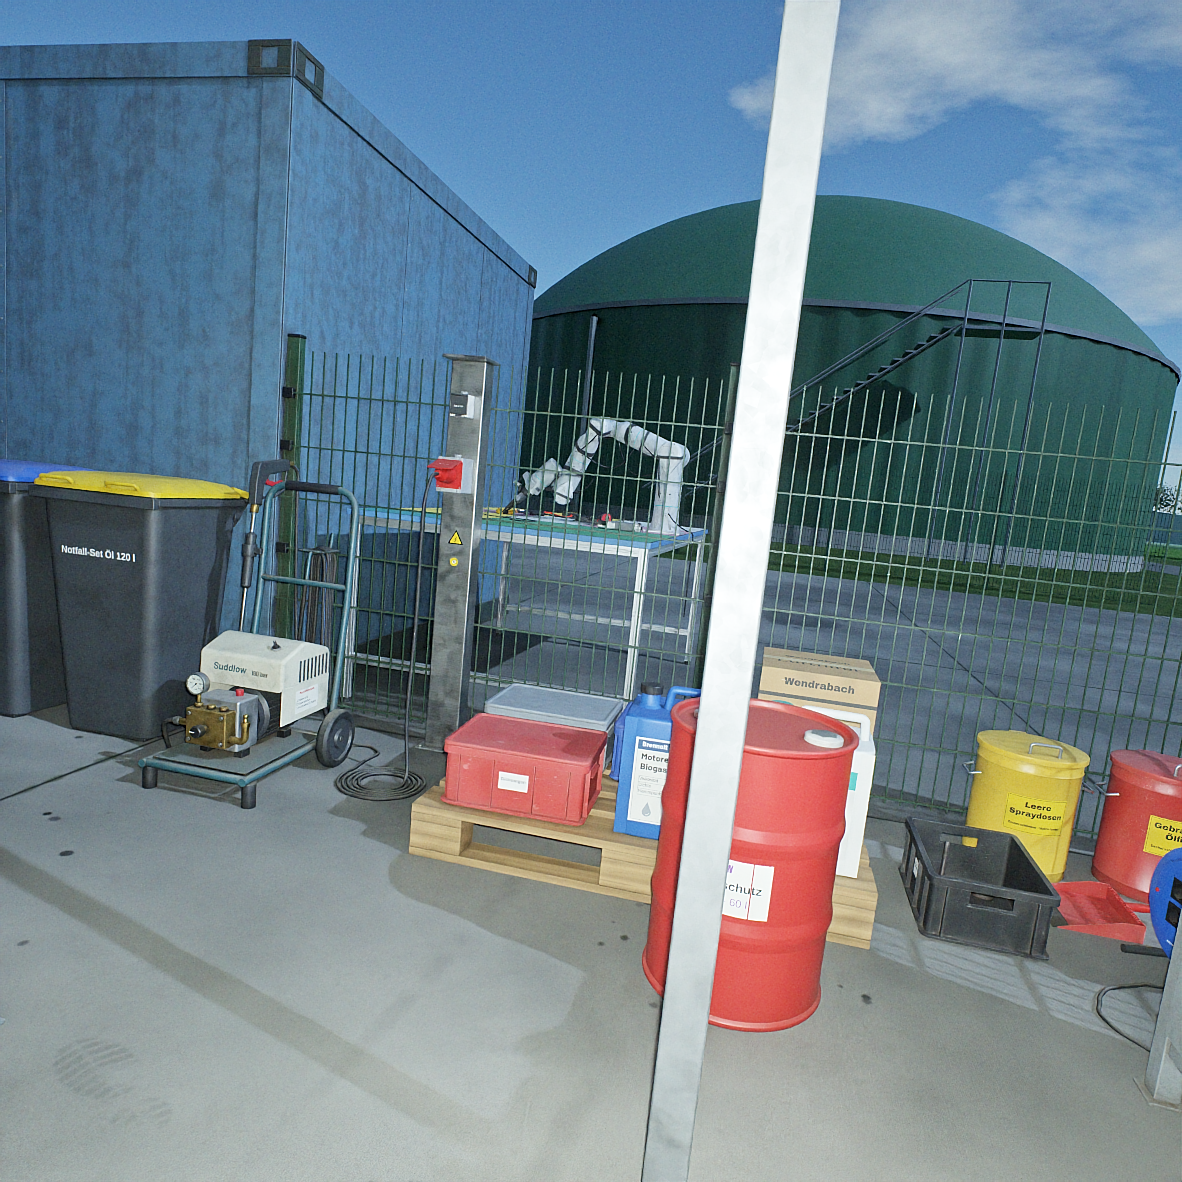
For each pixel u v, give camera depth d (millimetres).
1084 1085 1539
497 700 2609
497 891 2040
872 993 1766
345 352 3523
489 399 2888
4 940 1651
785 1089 1450
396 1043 1468
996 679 5503
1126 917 2198
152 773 2437
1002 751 2400
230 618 3272
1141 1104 1502
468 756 2159
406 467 4234
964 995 1793
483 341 5043
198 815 2296
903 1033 1640
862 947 1944
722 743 1001
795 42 891
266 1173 1177
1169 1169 1353
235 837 2187
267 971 1636
